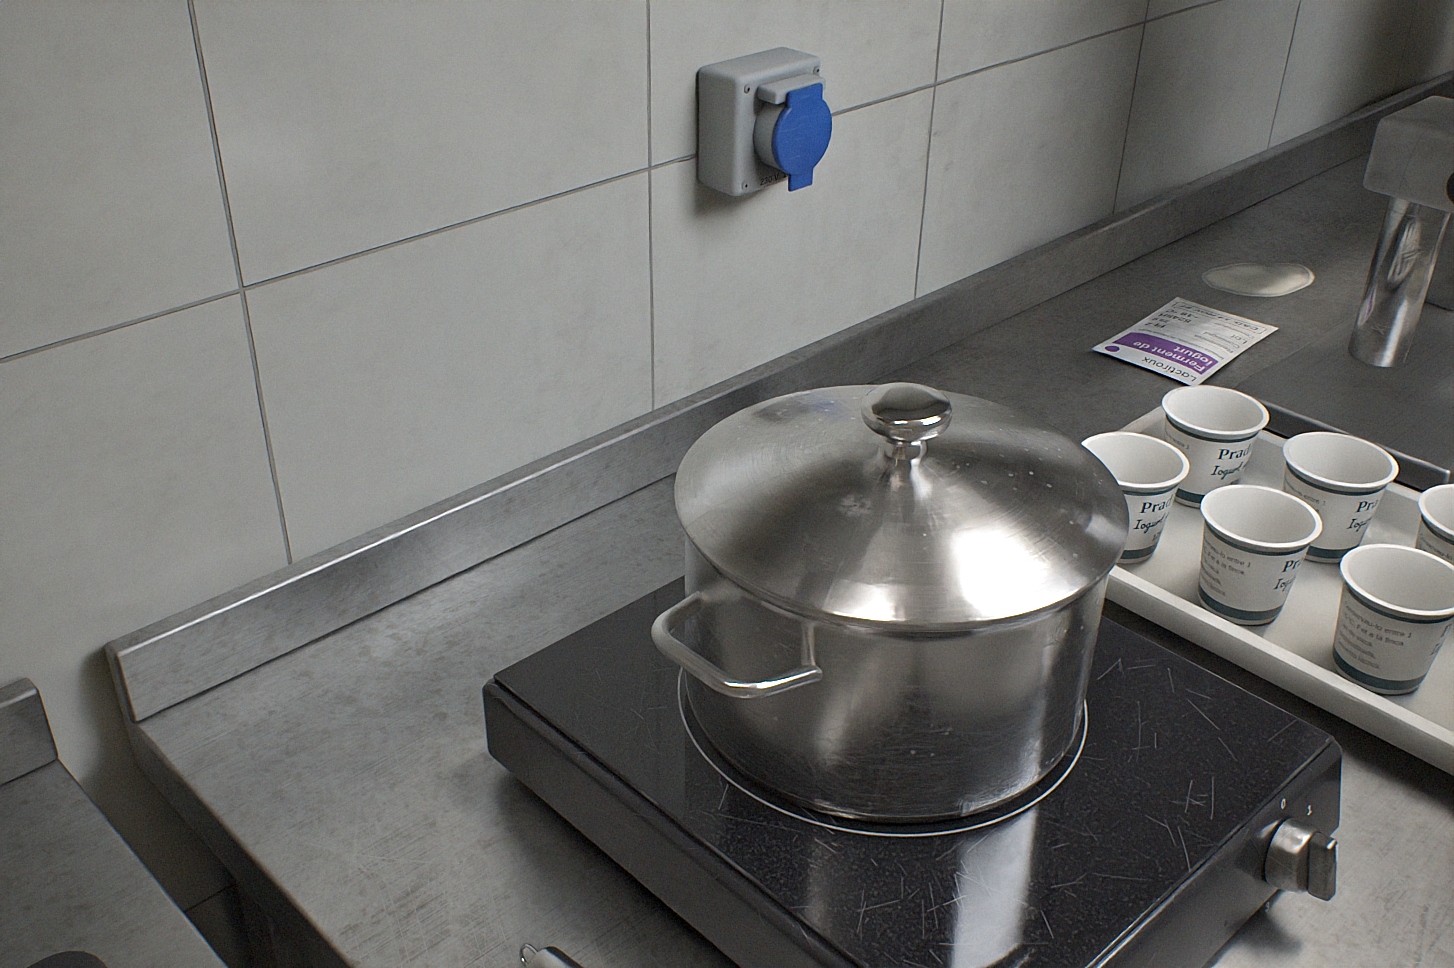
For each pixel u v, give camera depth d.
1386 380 1.119
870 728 0.629
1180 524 0.993
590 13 0.865
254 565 0.858
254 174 0.757
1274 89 1.507
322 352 0.831
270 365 0.810
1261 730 0.720
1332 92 1.605
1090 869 0.641
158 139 0.715
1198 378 1.178
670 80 0.930
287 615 0.854
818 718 0.635
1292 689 0.824
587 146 0.904
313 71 0.757
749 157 0.951
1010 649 0.614
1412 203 1.072
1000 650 0.612
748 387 1.064
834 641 0.610
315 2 0.742
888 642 0.603
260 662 0.855
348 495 0.885
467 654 0.868
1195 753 0.706
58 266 0.706
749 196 1.024
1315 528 0.867
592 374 0.988
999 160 1.217
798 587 0.606
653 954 0.680
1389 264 1.101
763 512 0.639
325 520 0.881
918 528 0.620
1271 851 0.679
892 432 0.641
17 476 0.735
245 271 0.776
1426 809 0.767
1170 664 0.764
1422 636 0.809
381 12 0.770
